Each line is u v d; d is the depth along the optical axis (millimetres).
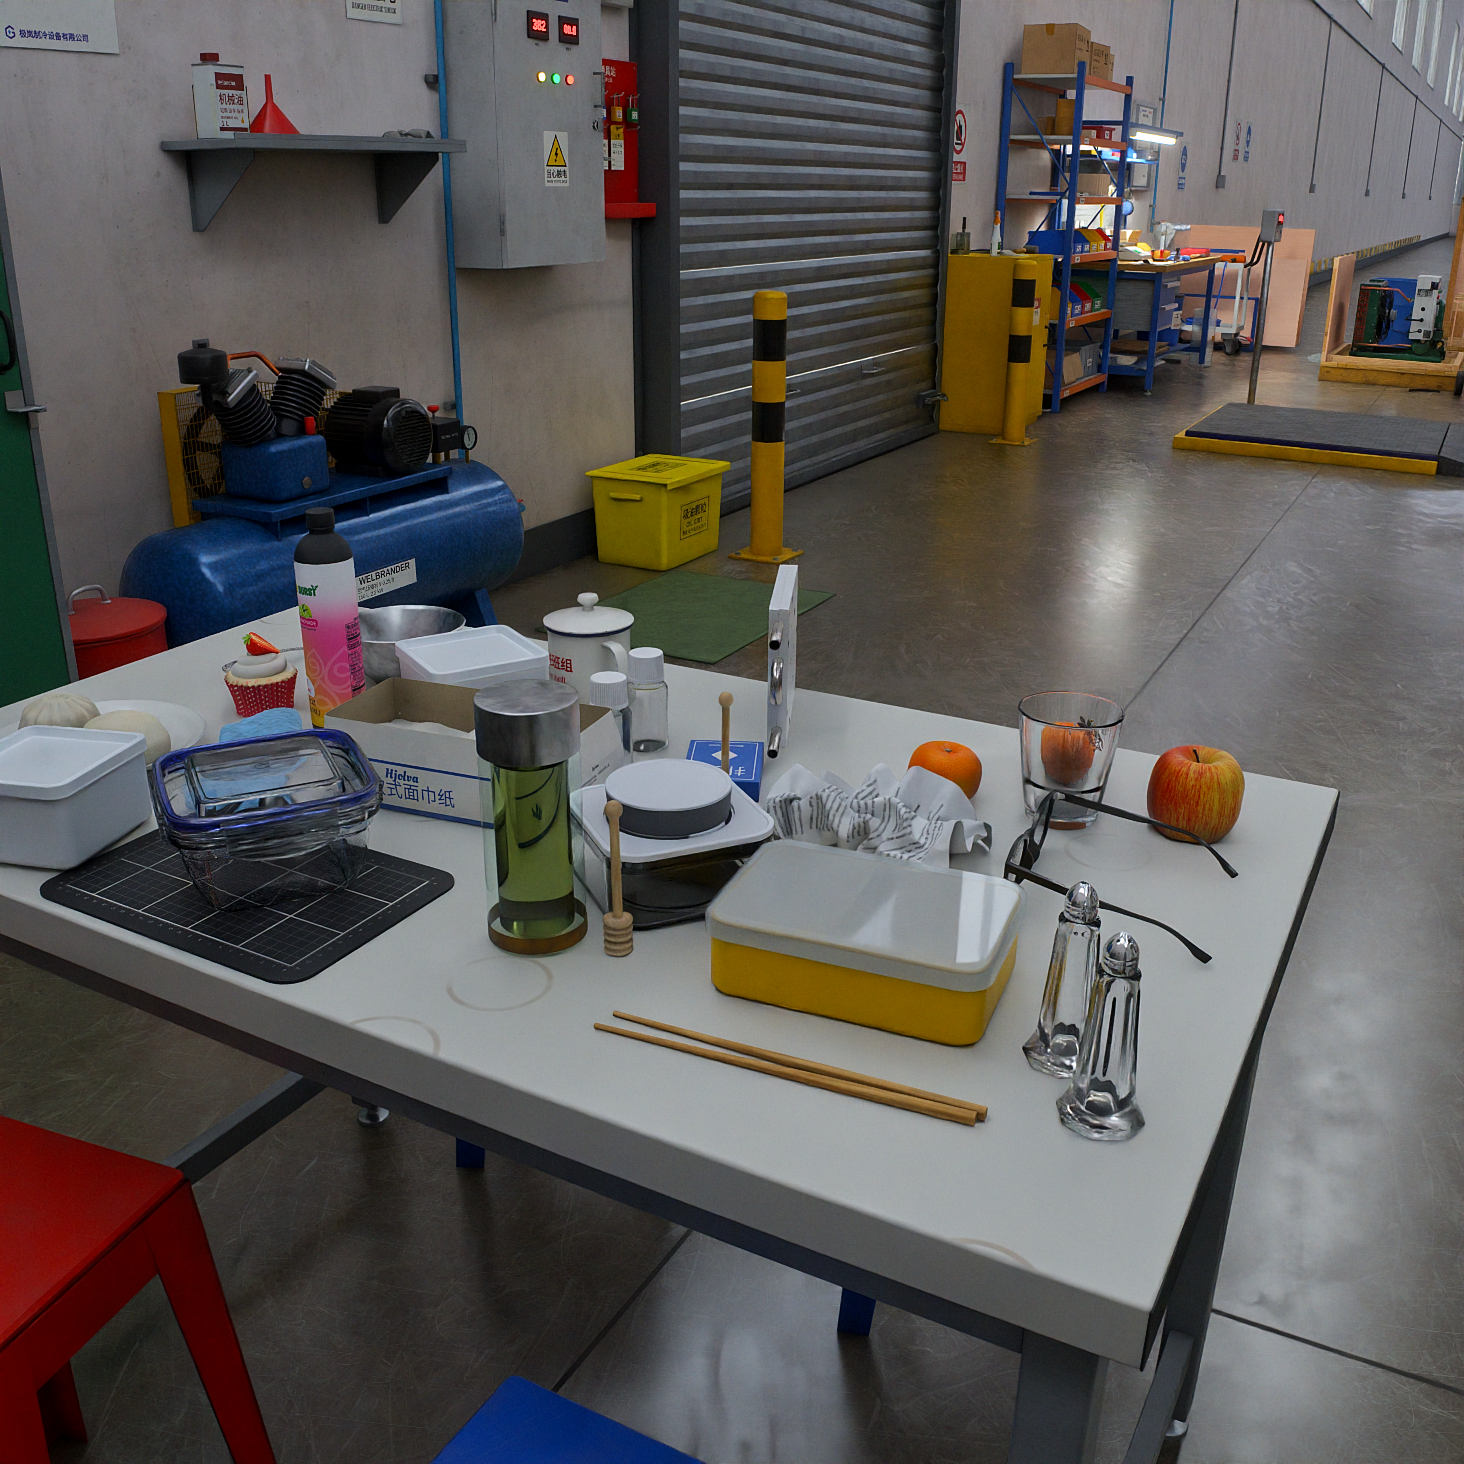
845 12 5790
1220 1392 1516
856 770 1251
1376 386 9585
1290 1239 1744
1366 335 9828
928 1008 845
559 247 4153
